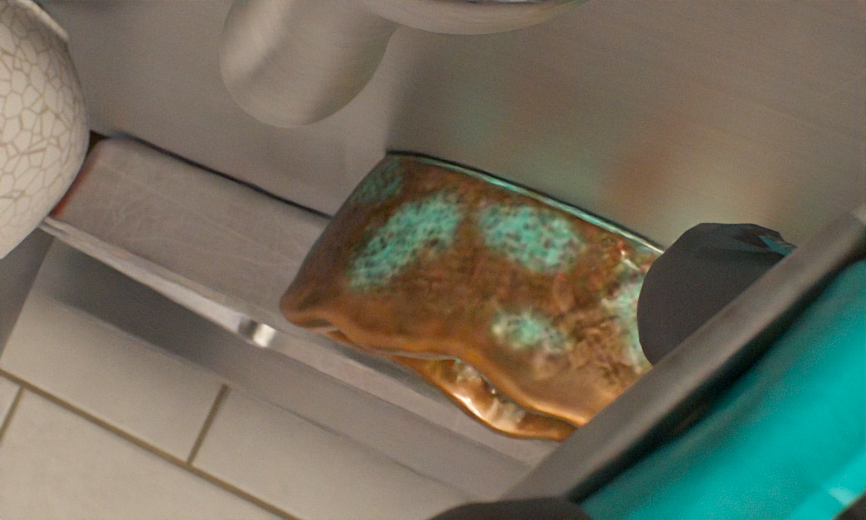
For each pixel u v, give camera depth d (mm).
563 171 392
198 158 662
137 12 438
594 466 65
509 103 354
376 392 815
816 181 305
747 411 65
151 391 914
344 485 864
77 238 664
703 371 67
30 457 929
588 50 292
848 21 225
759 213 347
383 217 442
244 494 881
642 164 352
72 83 457
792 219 339
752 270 100
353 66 267
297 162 559
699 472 63
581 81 313
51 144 447
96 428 919
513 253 421
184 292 791
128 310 909
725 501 63
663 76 287
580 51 295
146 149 685
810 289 69
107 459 913
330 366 826
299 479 873
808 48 242
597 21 274
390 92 395
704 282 101
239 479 884
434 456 832
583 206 420
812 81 255
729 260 101
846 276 68
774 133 289
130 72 536
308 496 869
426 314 422
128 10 441
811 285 69
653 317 103
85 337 936
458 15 149
